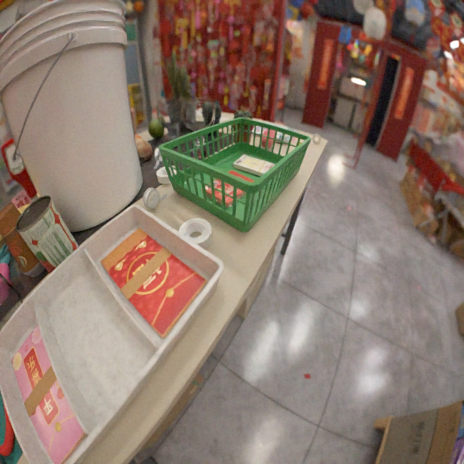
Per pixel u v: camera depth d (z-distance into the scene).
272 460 0.480
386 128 3.038
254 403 0.662
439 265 1.174
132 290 0.219
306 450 0.495
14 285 0.188
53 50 0.107
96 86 0.196
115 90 0.236
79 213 0.271
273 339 0.873
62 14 0.084
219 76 2.083
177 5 1.779
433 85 2.571
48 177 0.205
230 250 0.288
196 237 0.304
